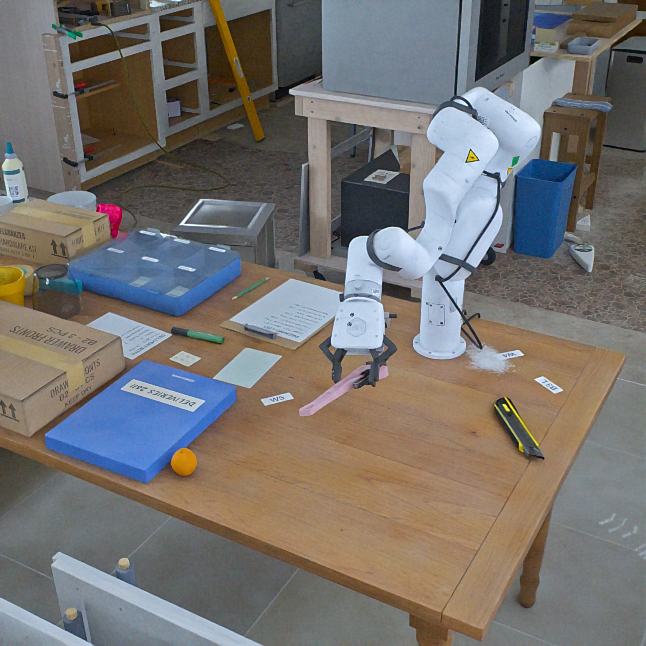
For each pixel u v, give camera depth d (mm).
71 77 4818
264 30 6493
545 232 4306
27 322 2081
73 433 1793
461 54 3218
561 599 2447
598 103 4512
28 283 2382
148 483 1704
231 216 3698
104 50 5538
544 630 2353
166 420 1830
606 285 4115
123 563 1631
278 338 2180
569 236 4543
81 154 5019
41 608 2433
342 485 1695
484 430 1846
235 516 1621
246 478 1715
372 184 3767
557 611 2410
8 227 2566
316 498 1662
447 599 1443
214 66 6844
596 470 2936
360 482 1702
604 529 2690
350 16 3401
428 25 3265
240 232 3547
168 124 5657
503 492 1673
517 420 1846
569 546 2627
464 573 1494
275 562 2579
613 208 4944
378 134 4279
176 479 1714
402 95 3435
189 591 2483
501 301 3988
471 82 3299
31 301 2368
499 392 1970
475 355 2108
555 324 3800
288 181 5362
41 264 2569
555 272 4240
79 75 5687
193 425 1814
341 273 4251
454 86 3285
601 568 2548
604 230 4676
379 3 3321
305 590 2483
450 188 1756
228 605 2437
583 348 2133
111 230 2726
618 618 2387
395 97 3453
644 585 2490
